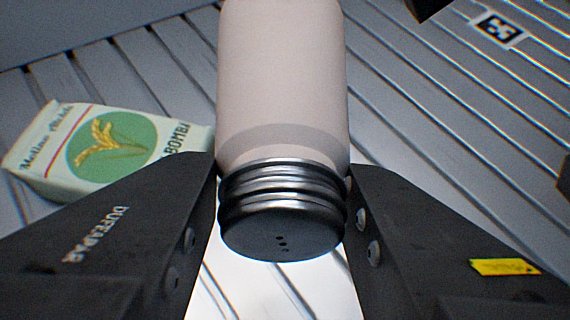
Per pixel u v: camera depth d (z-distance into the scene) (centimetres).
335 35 14.0
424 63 54.7
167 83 48.3
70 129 35.4
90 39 51.3
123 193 9.1
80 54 50.2
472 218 40.1
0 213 36.4
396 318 7.1
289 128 10.6
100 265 6.5
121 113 36.9
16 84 46.2
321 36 13.2
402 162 43.8
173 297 7.4
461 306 5.4
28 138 35.5
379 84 51.3
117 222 7.9
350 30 58.0
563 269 37.5
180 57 51.4
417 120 47.9
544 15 64.8
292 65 11.8
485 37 59.7
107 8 49.7
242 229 10.0
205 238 11.0
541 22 63.9
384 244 8.1
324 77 12.1
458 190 43.1
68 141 34.6
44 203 37.3
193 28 57.2
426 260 7.6
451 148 45.6
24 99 44.9
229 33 13.9
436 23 61.1
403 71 53.3
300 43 12.5
